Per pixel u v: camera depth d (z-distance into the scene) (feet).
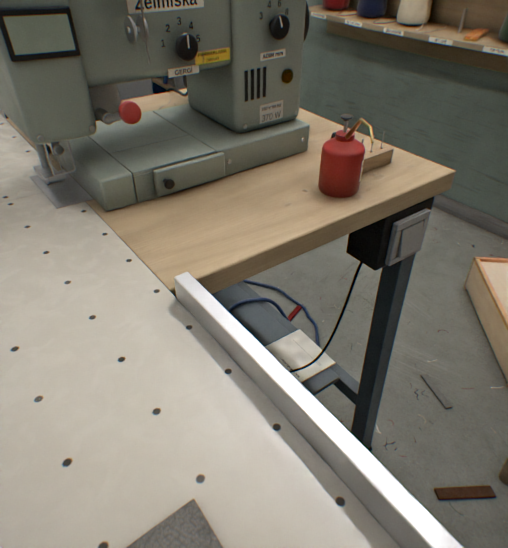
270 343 4.295
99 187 2.255
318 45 8.553
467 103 6.748
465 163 7.055
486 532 3.779
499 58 6.201
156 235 2.156
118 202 2.320
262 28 2.438
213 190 2.508
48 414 1.403
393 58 7.433
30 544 1.138
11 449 1.320
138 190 2.352
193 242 2.114
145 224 2.230
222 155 2.502
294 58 2.639
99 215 2.295
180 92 3.617
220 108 2.700
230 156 2.586
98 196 2.323
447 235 7.035
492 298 5.243
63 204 2.360
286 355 4.164
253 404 1.424
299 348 4.231
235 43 2.407
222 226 2.223
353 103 8.335
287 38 2.553
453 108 6.927
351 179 2.394
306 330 5.426
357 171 2.389
